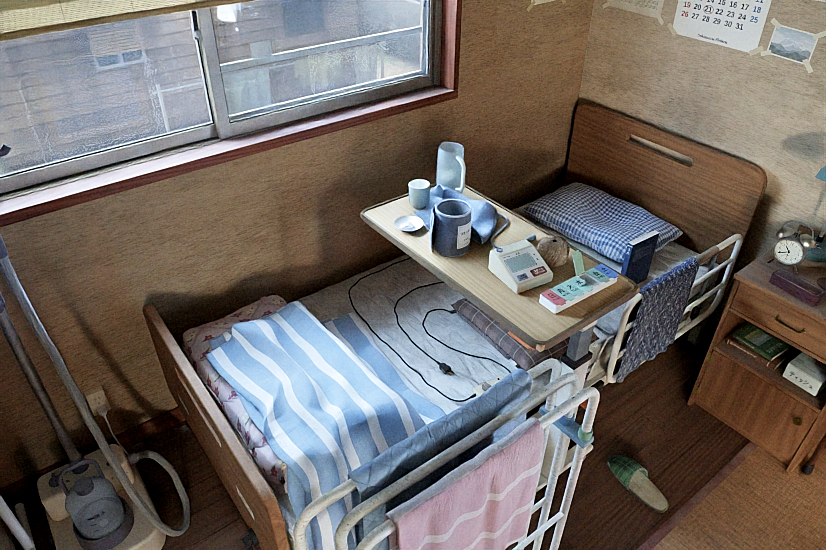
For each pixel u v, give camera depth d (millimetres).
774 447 2046
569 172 2884
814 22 1894
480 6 2170
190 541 1837
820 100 1962
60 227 1641
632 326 1862
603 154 2684
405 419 1573
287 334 1812
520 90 2507
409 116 2213
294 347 1770
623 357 1922
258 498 1317
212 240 1956
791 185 2138
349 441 1513
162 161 1763
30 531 1765
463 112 2369
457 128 2390
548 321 1523
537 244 1810
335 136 2057
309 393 1578
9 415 1803
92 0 1458
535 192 2909
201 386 1553
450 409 1763
